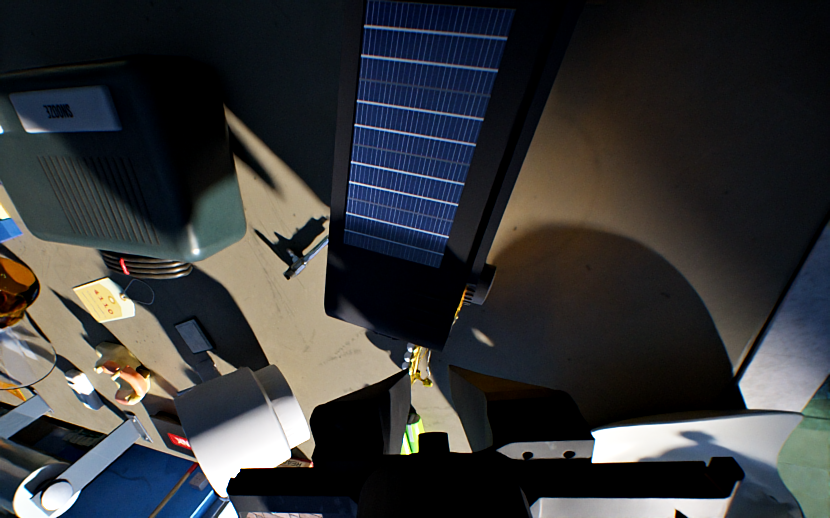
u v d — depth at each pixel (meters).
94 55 0.234
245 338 0.337
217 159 0.211
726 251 0.162
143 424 0.562
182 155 0.189
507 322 0.223
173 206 0.198
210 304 0.330
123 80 0.166
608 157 0.160
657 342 0.195
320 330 0.292
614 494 0.118
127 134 0.181
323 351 0.304
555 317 0.209
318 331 0.293
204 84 0.192
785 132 0.135
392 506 0.100
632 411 0.223
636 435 0.224
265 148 0.223
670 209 0.161
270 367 0.309
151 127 0.175
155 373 0.450
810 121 0.131
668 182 0.156
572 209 0.176
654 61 0.139
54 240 0.264
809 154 0.136
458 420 0.286
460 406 0.177
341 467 0.136
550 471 0.119
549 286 0.201
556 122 0.160
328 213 0.230
